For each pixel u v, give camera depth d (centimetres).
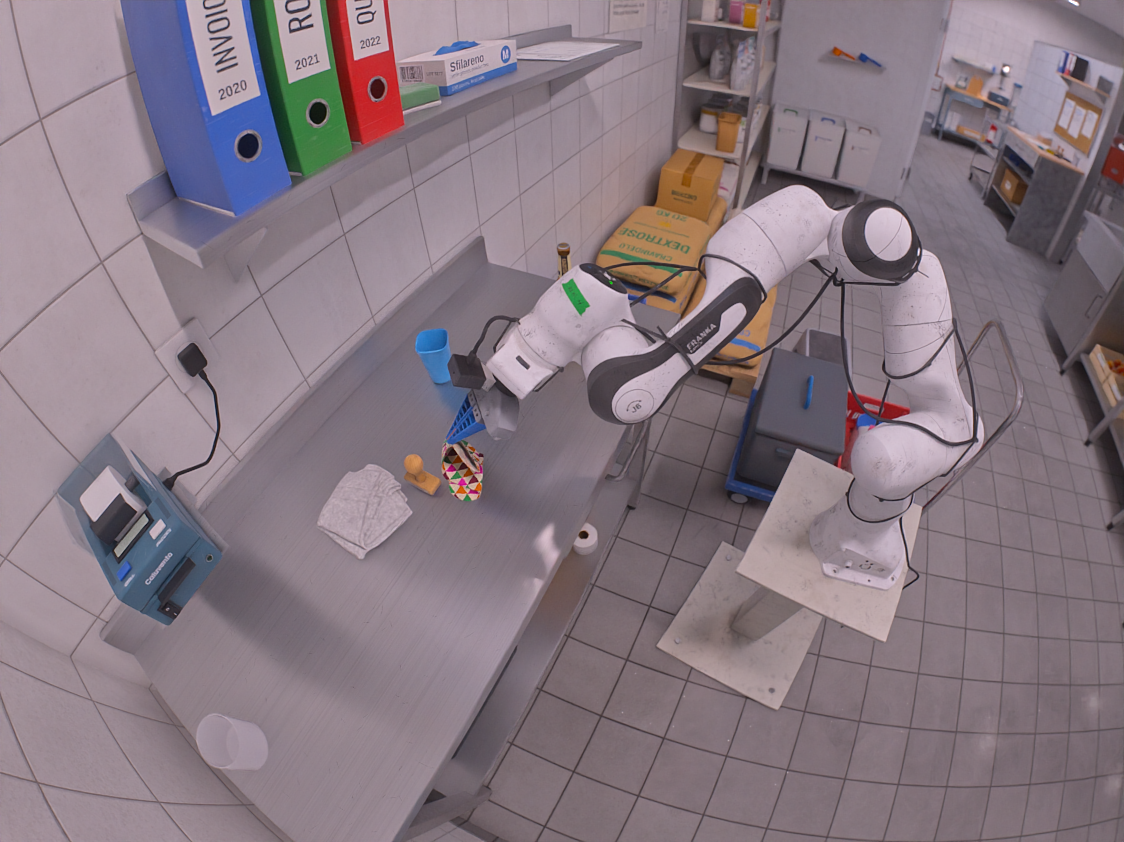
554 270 169.3
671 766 93.9
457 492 71.7
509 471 75.7
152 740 28.4
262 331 64.7
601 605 135.1
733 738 99.5
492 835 74.0
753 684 111.6
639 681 115.4
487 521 68.3
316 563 59.2
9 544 22.0
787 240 57.9
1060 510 142.5
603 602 135.9
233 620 48.6
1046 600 113.1
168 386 48.9
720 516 160.5
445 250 107.7
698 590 137.7
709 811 81.9
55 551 29.1
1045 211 306.0
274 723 38.4
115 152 34.1
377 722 42.3
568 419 84.5
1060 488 151.3
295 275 68.9
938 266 55.8
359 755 38.1
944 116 564.8
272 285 64.8
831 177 360.1
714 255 59.6
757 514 160.4
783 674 113.1
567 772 92.5
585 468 76.6
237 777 30.1
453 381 58.8
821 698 106.1
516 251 139.9
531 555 64.3
